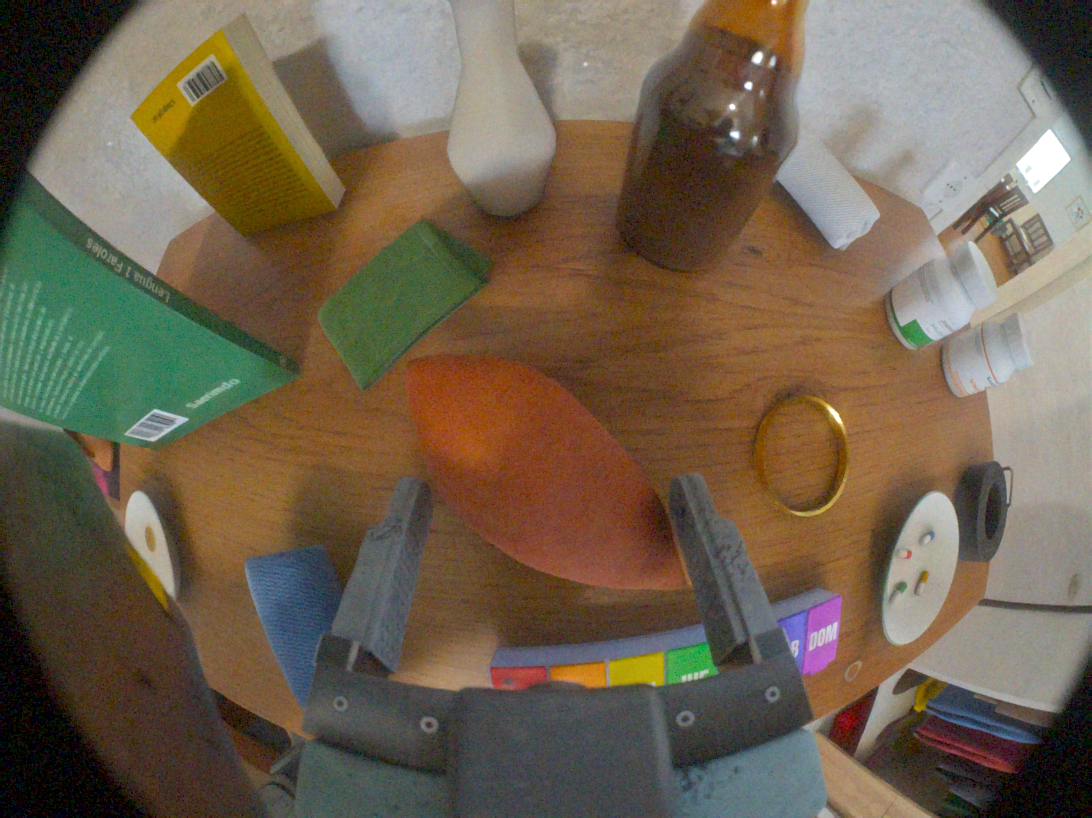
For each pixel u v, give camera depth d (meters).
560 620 0.160
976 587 0.149
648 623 0.160
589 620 0.160
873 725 0.526
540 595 0.163
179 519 0.160
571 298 0.192
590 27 0.155
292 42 0.106
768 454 0.177
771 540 0.168
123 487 0.159
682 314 0.192
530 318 0.190
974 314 0.630
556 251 0.198
